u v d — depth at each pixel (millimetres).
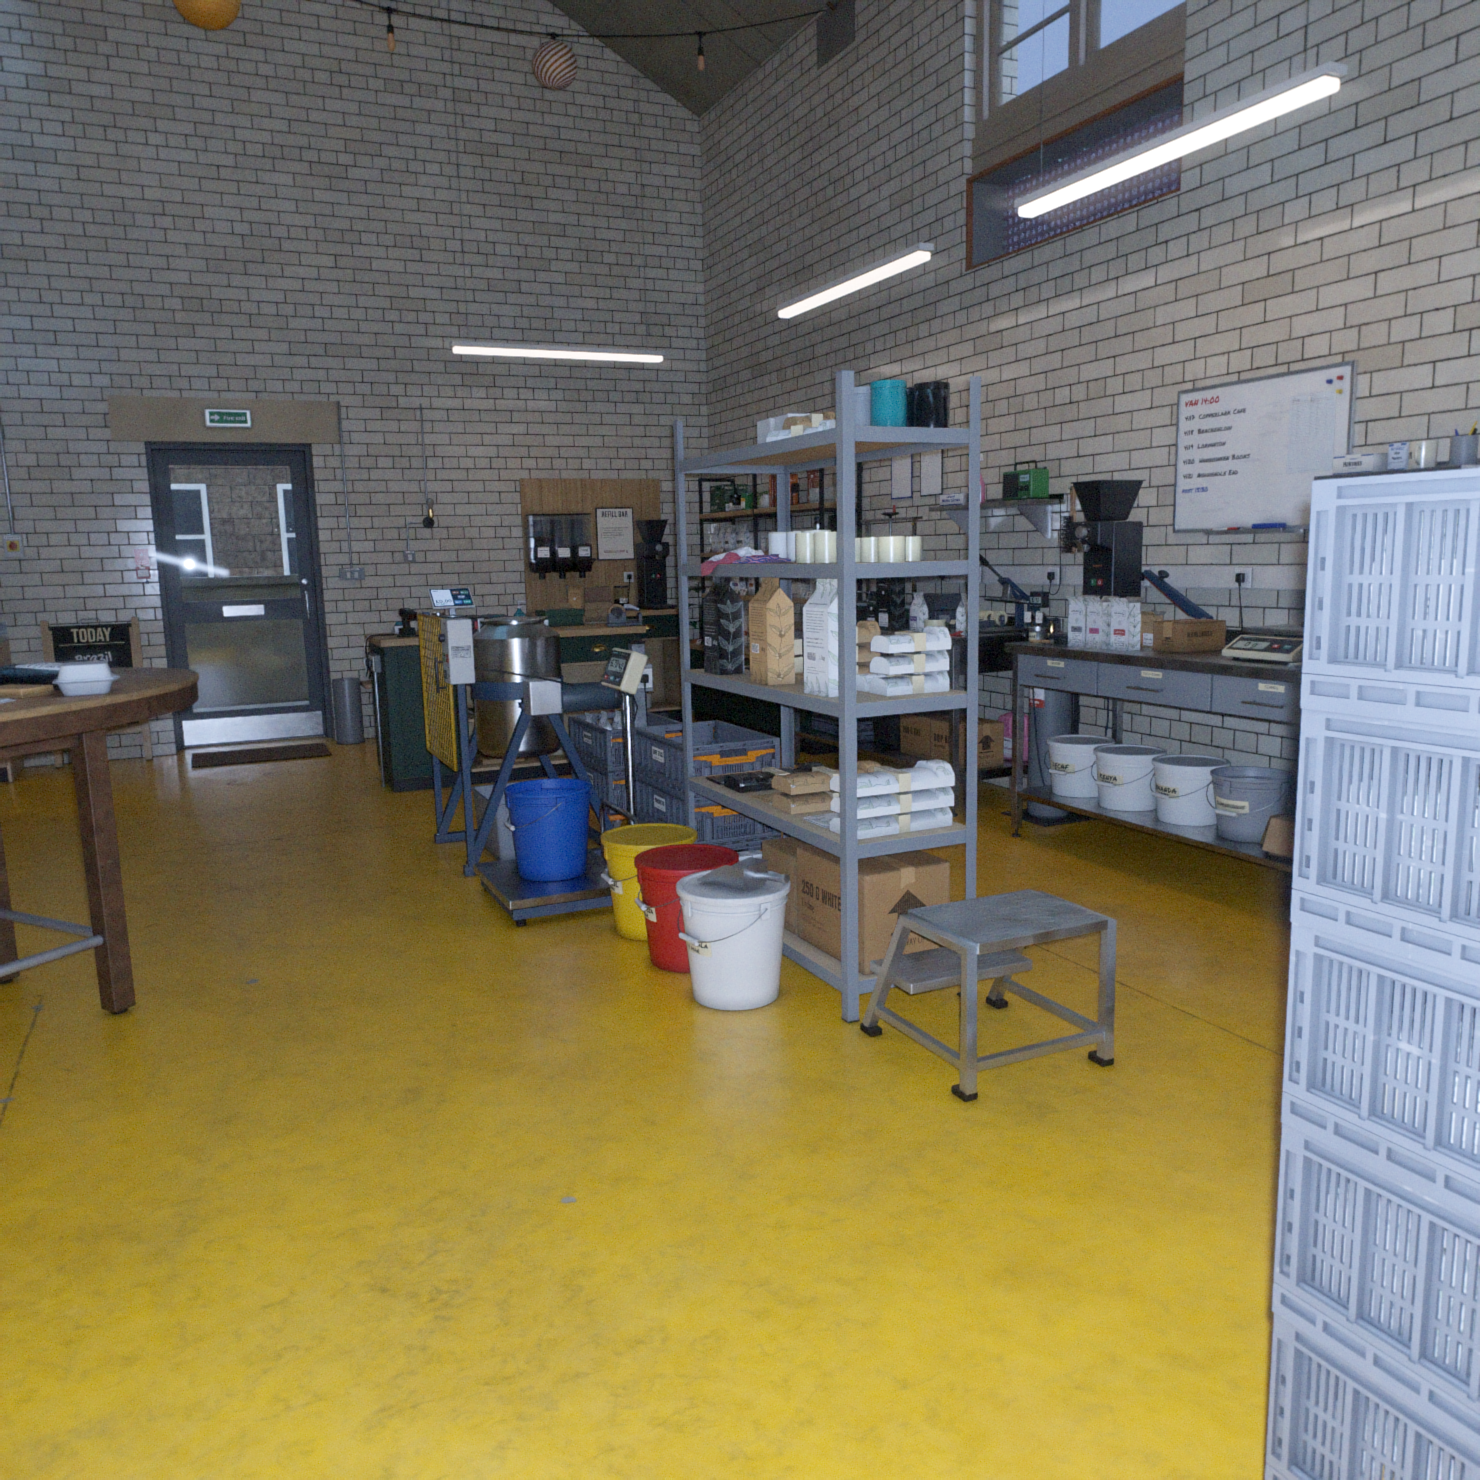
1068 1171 2544
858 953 3422
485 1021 3450
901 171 6957
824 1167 2586
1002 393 6296
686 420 9732
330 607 8785
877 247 7261
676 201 9442
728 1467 1745
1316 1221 1297
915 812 3484
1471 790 1086
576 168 9083
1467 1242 1140
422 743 6861
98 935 3522
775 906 3455
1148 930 4106
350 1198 2509
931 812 3493
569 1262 2262
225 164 8104
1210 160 4927
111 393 8012
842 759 3257
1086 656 4868
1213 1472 1713
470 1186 2545
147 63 7836
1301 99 3657
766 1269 2224
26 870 5321
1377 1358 1229
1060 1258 2235
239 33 8030
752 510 8472
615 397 9458
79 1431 1852
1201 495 5112
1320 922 1229
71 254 7808
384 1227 2397
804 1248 2288
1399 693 1130
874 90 7138
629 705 4657
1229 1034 3226
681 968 3801
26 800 6939
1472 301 3994
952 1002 3503
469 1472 1748
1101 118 5512
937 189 6655
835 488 7663
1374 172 4272
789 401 8474
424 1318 2106
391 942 4186
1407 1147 1165
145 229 7962
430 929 4322
